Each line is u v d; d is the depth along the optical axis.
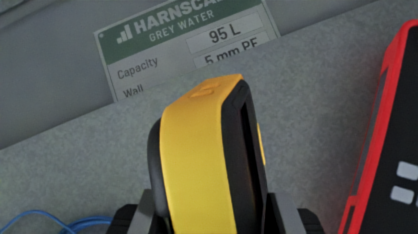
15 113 0.323
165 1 0.321
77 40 0.326
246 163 0.127
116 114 0.304
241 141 0.124
